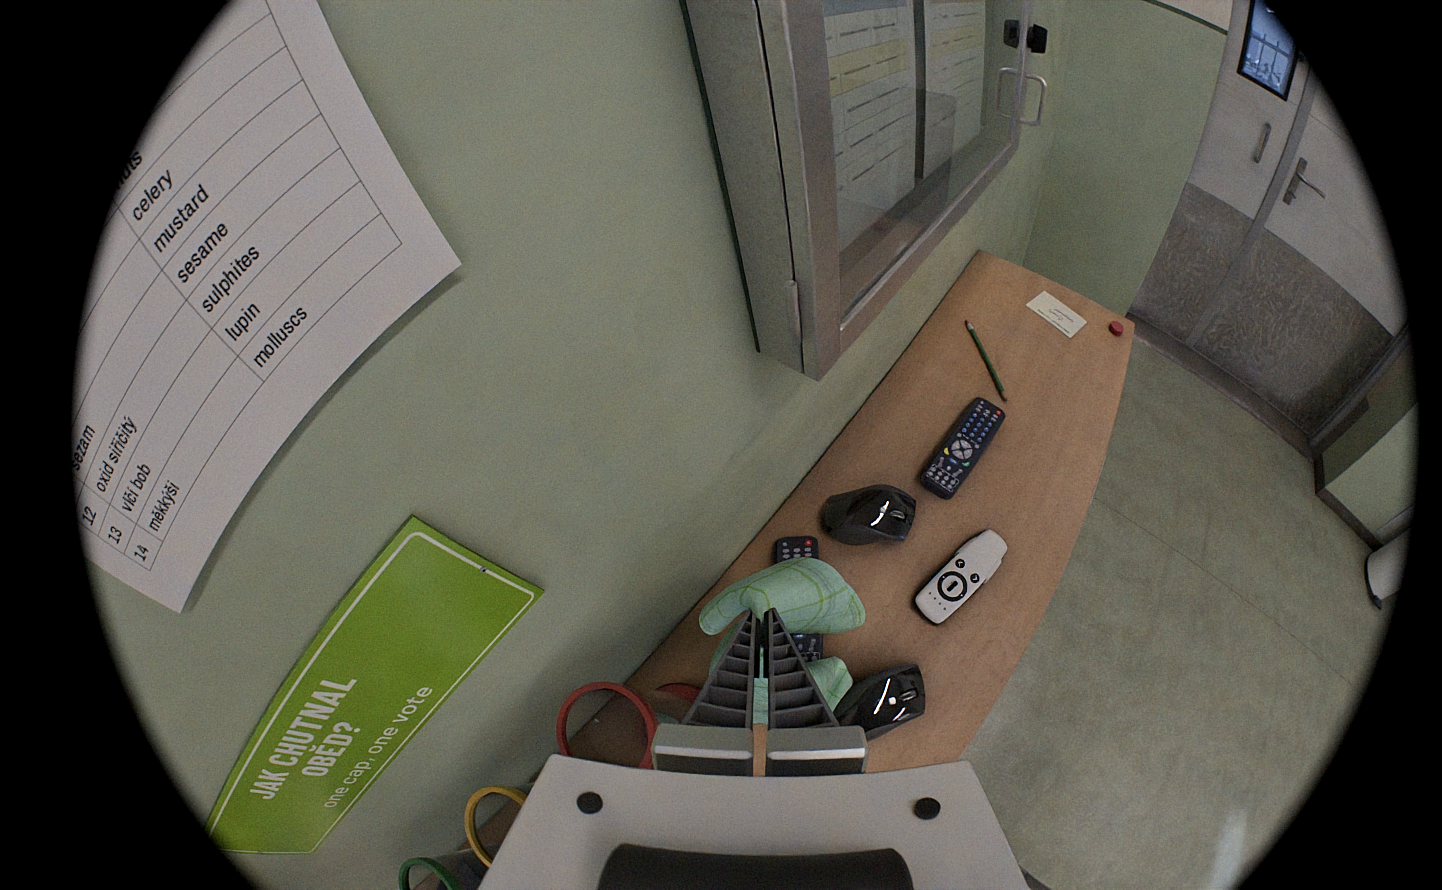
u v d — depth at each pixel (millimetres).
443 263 142
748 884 51
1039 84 709
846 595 216
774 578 207
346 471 146
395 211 117
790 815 77
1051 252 1480
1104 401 577
